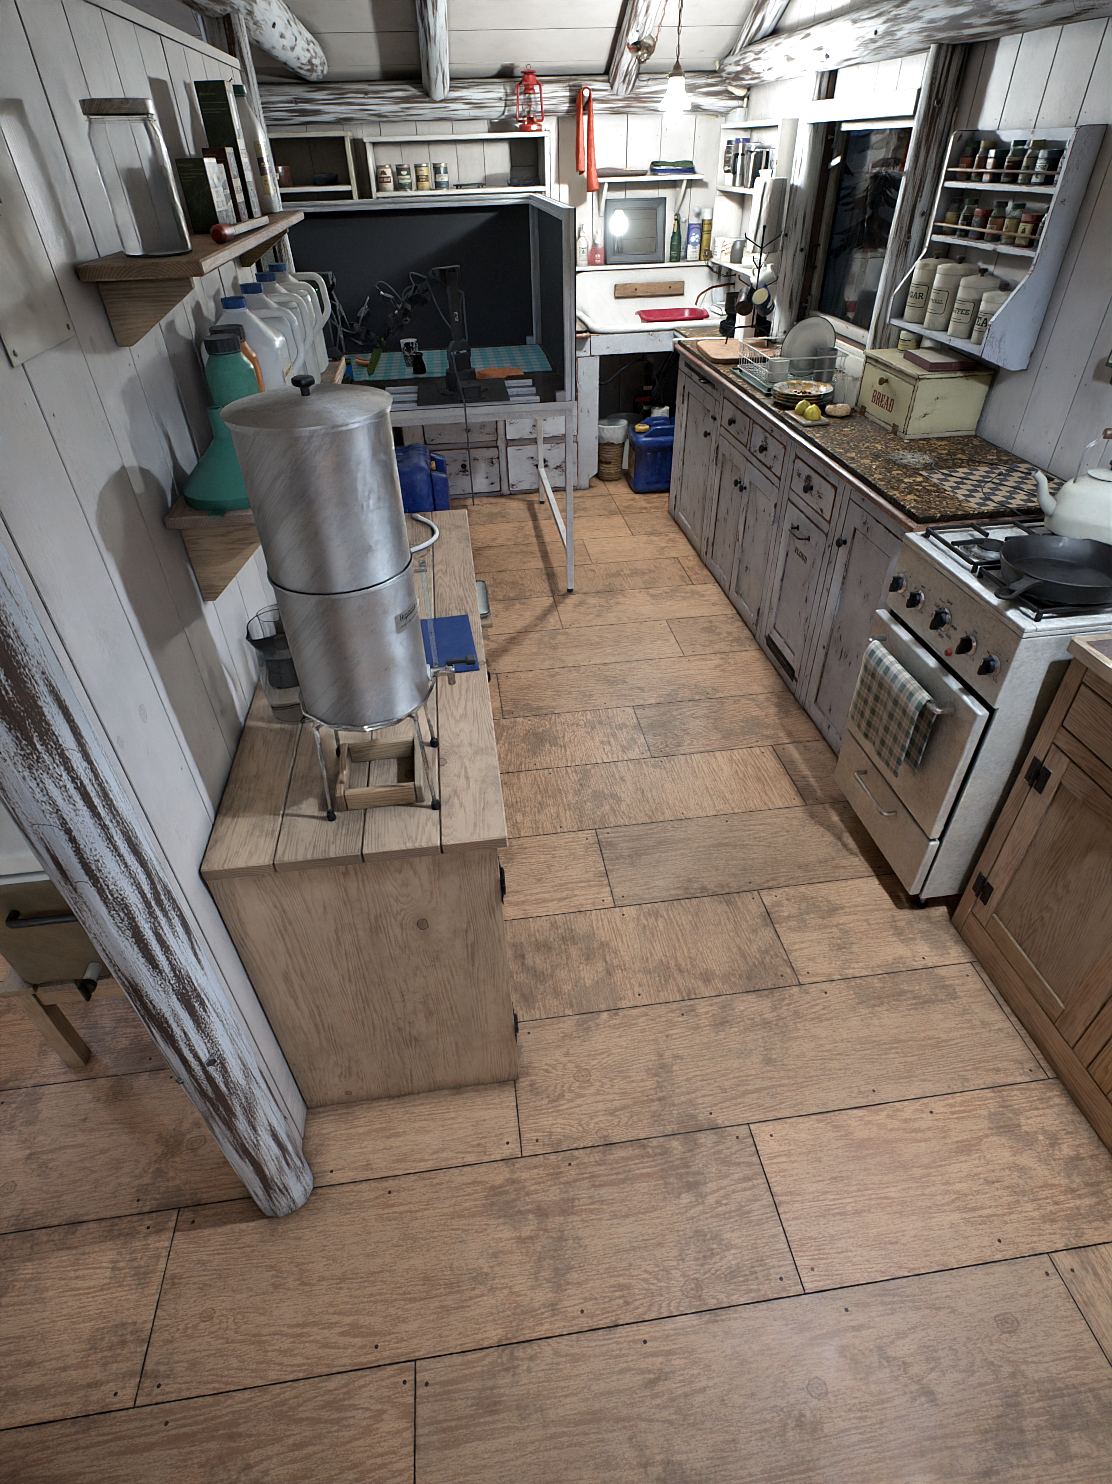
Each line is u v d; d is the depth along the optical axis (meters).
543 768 2.681
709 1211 1.557
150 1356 1.392
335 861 1.270
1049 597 1.589
